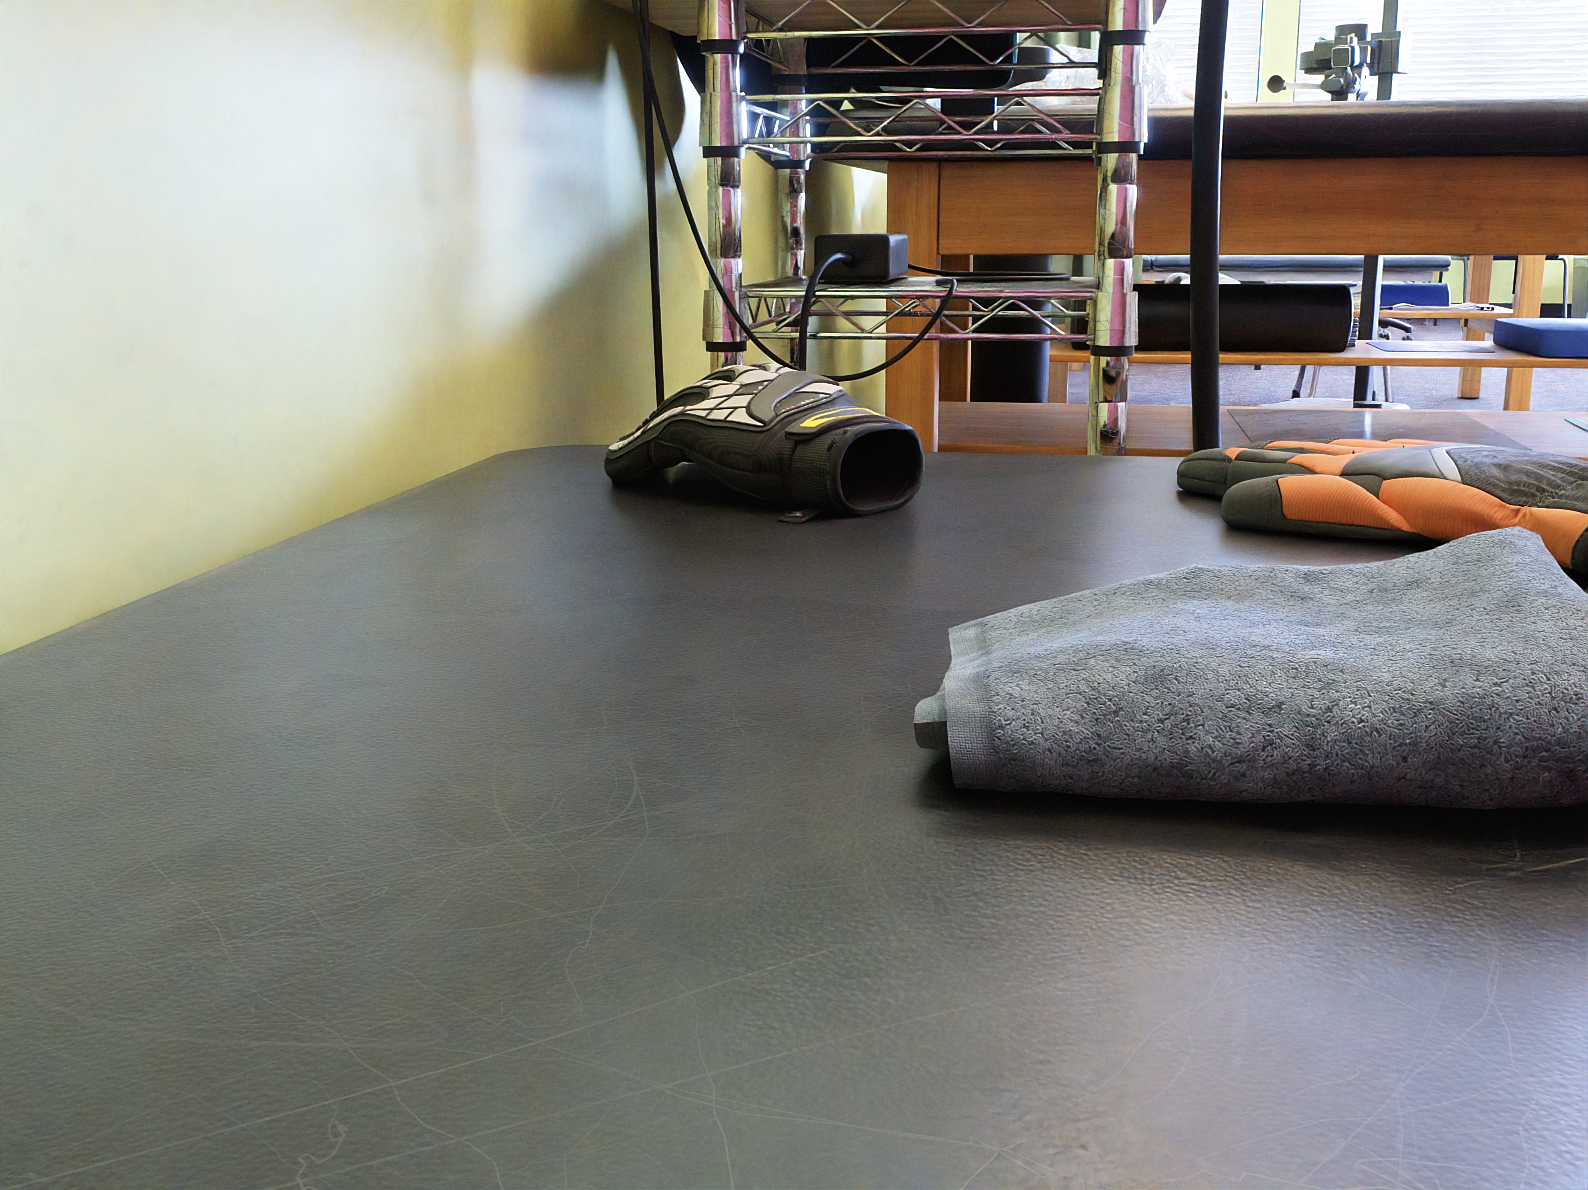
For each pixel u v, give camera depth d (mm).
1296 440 2105
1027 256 2767
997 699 376
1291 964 291
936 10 1271
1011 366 2808
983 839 351
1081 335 1129
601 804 372
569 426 1227
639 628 532
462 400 1011
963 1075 254
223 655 501
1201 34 1172
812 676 476
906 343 1984
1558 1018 272
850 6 1246
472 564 632
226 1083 253
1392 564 442
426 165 942
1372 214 1863
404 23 905
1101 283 1113
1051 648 396
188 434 699
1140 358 3451
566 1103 246
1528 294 4799
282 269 776
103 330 635
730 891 324
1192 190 1199
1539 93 9426
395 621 542
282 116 771
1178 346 3526
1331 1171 228
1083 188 1913
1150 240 1913
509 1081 253
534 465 886
